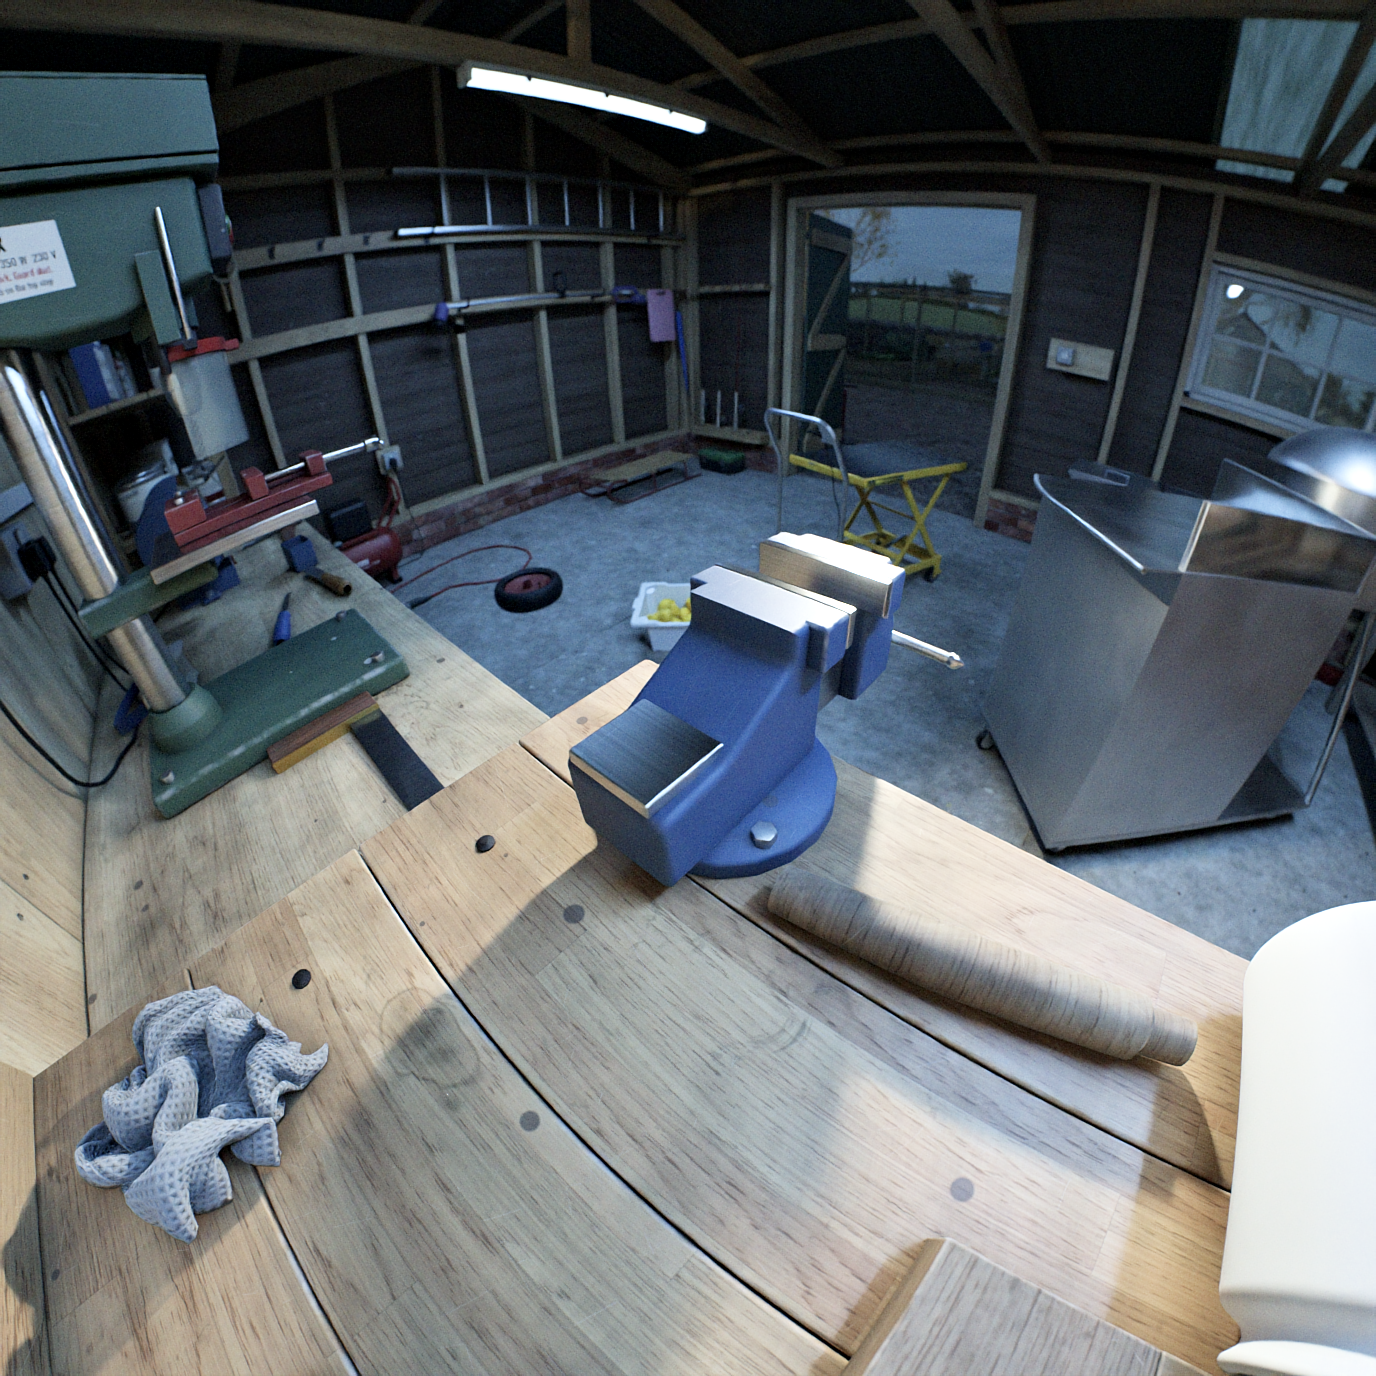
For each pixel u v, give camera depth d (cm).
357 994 27.0
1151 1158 19.8
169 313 30.8
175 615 84.2
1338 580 80.9
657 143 282.2
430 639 74.3
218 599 88.9
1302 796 133.4
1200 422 230.1
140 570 42.4
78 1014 25.2
